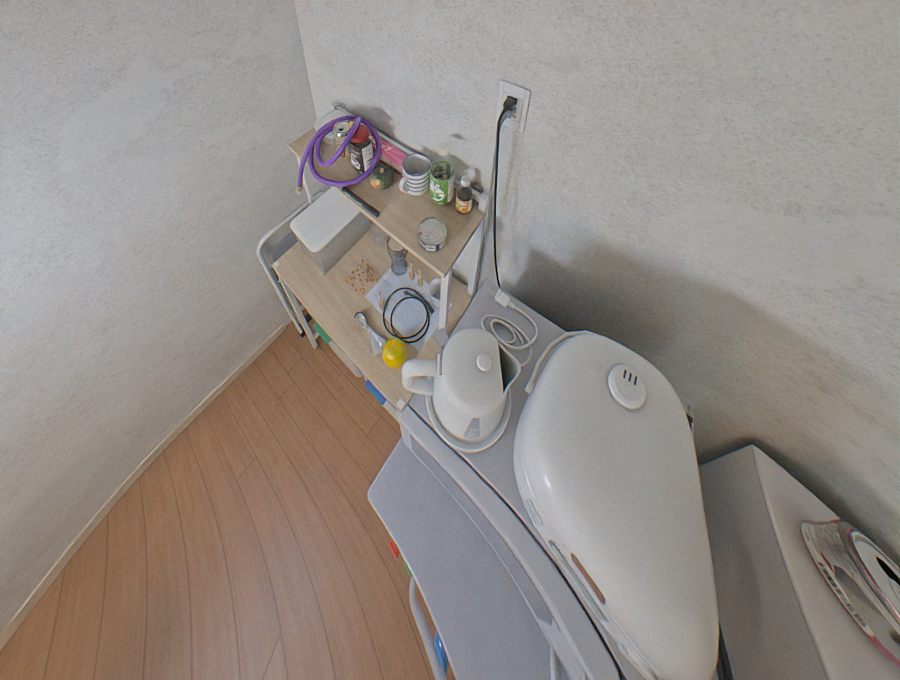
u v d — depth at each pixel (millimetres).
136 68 832
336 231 1092
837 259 388
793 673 425
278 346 1464
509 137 747
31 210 680
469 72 763
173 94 924
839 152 363
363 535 905
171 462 1045
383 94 1019
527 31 633
